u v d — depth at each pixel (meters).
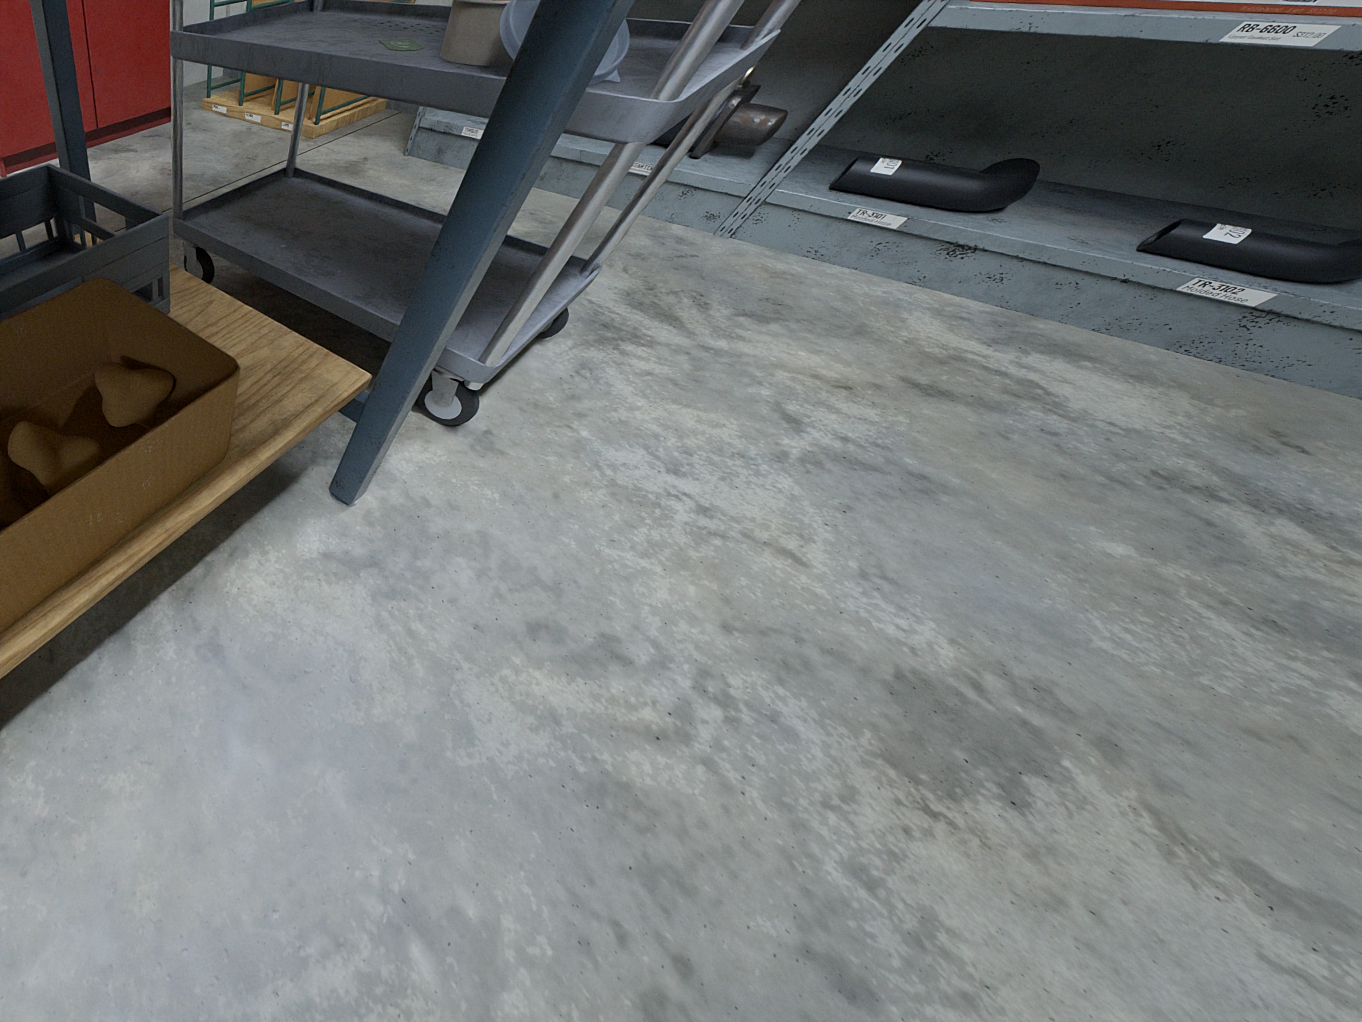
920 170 1.022
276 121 1.988
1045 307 0.960
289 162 1.260
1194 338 0.867
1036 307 0.967
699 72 0.582
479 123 1.554
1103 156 1.039
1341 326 0.774
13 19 1.516
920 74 1.148
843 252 1.113
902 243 1.048
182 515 0.498
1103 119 1.021
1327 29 0.690
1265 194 0.944
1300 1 0.714
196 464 0.496
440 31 0.825
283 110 2.035
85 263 0.578
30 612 0.437
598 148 1.361
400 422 0.614
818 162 1.222
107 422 0.588
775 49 1.282
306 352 0.664
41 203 0.807
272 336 0.693
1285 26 0.707
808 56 1.250
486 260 0.435
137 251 0.625
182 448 0.452
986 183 0.974
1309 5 0.711
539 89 0.335
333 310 0.883
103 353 0.649
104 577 0.456
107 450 0.558
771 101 1.328
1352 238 0.884
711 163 1.253
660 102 0.455
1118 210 0.992
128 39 1.784
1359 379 0.785
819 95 1.266
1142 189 1.026
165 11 1.813
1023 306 0.977
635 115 0.471
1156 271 0.860
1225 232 0.826
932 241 1.019
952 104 1.137
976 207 0.996
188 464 0.482
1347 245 0.784
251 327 0.710
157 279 0.711
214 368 0.486
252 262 0.983
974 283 1.006
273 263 0.989
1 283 0.811
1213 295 0.834
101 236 0.771
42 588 0.427
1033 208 1.015
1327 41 0.693
